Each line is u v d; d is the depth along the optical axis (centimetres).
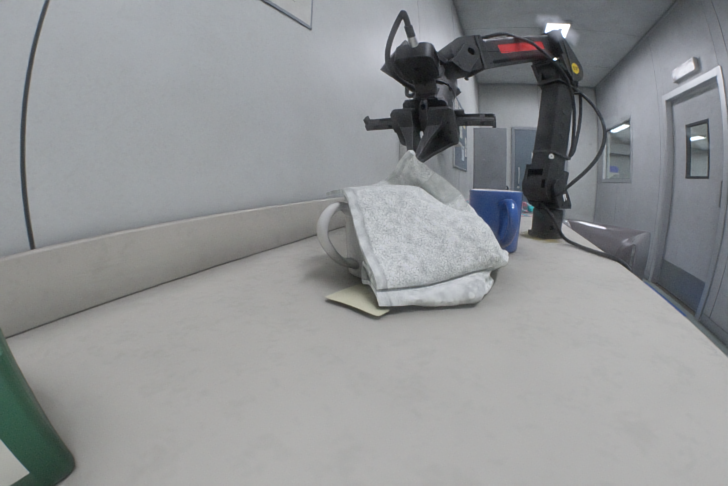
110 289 21.6
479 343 17.3
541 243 45.8
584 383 11.9
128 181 23.7
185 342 16.8
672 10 116.0
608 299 21.8
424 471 8.3
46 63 12.7
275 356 16.2
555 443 8.6
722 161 118.1
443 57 36.1
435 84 32.8
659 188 215.9
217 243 34.0
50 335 14.1
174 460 7.7
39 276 15.0
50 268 16.0
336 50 55.1
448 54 36.5
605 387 11.2
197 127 30.4
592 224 175.3
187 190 30.7
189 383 12.8
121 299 22.5
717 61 90.0
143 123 24.0
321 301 24.6
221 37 29.8
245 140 38.0
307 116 50.1
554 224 48.2
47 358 11.5
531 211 93.3
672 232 198.4
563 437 8.8
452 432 10.3
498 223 37.8
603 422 9.0
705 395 7.8
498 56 37.9
